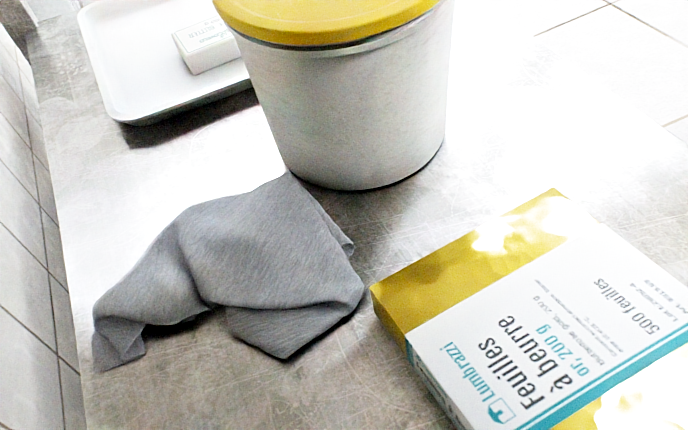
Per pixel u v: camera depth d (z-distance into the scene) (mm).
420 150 548
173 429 434
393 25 419
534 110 602
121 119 654
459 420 386
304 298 468
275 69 465
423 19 435
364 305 478
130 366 474
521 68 649
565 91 613
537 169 548
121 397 458
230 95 698
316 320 465
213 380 454
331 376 442
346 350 454
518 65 653
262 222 521
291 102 488
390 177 553
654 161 534
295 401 433
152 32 811
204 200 587
